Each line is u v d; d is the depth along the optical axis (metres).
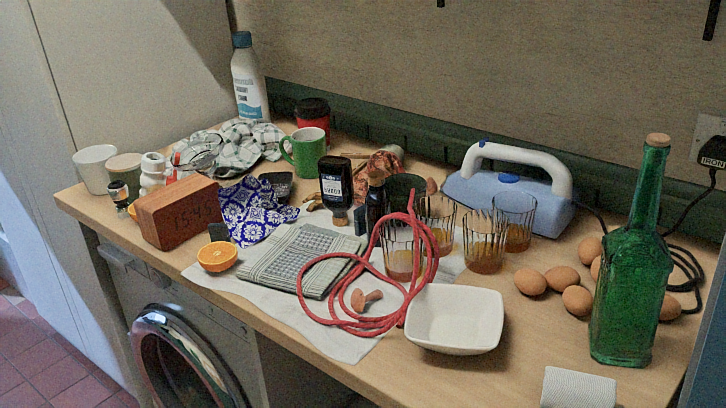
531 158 1.136
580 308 0.940
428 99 1.404
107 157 1.369
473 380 0.867
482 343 0.896
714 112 1.004
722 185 1.063
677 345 0.899
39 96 1.448
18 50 1.414
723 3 0.949
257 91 1.618
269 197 1.240
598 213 1.116
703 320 0.655
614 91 1.117
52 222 1.791
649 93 1.078
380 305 1.017
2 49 1.476
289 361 1.216
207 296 1.107
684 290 0.994
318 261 1.106
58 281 2.015
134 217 1.263
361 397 1.454
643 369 0.864
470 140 1.349
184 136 1.708
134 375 1.748
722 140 0.986
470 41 1.269
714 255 1.075
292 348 0.979
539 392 0.841
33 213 1.884
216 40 1.696
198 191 1.209
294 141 1.371
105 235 1.315
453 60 1.316
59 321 2.231
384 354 0.921
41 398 2.111
